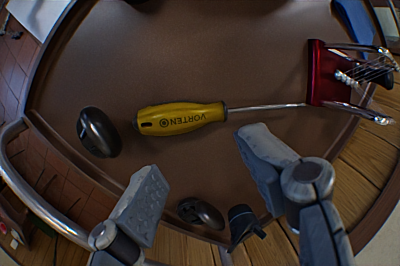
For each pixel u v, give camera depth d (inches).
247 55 6.66
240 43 6.40
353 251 4.43
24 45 21.55
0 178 21.37
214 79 6.96
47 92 5.72
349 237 5.43
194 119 6.20
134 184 2.20
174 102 6.17
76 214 50.63
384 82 4.64
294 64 7.02
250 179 9.56
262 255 10.62
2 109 26.44
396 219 2.71
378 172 6.25
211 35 6.13
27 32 19.85
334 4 5.14
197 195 9.49
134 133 7.46
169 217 9.65
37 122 5.84
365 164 7.77
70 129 6.80
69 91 6.05
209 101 7.34
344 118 8.97
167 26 5.73
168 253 19.69
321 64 6.41
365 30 5.54
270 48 6.60
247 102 7.58
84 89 6.20
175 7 5.38
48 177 41.98
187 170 8.66
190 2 5.35
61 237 42.55
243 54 6.63
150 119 5.97
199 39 6.16
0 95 23.86
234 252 12.95
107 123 5.42
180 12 5.52
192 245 17.79
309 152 9.54
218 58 6.60
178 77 6.73
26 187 3.66
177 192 9.20
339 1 4.60
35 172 40.22
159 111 6.00
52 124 6.47
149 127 6.09
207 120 6.50
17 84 26.18
